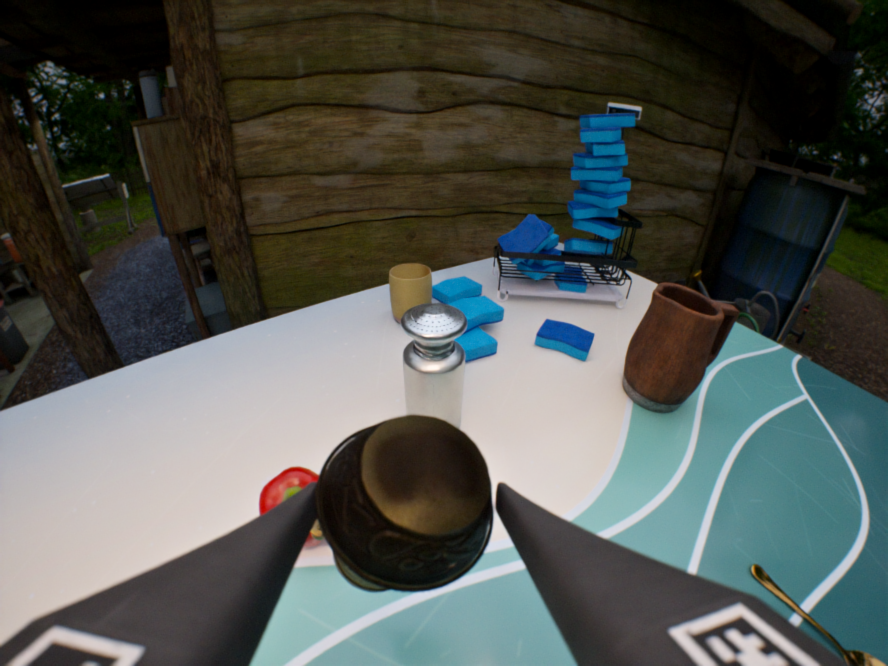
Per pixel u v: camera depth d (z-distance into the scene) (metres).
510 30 0.970
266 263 1.217
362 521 0.093
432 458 0.110
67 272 0.852
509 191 1.320
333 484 0.107
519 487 0.387
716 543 0.303
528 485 0.389
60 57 1.714
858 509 0.300
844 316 2.710
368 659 0.231
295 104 0.949
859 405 0.465
